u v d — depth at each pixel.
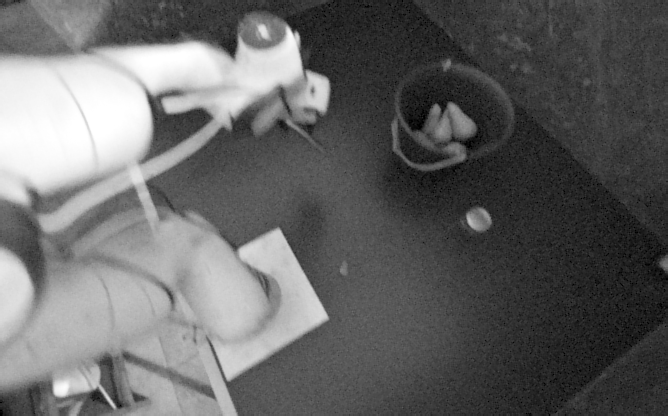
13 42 2.486
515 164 1.013
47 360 0.280
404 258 0.889
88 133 0.269
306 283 0.847
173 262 0.417
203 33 1.163
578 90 0.917
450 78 0.887
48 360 0.281
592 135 0.943
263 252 0.880
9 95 0.228
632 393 0.662
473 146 0.941
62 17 0.910
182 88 0.484
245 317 0.455
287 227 0.922
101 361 1.460
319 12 1.291
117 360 1.465
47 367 0.284
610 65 0.820
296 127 0.787
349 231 0.919
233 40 1.224
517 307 0.839
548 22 0.901
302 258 0.886
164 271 0.394
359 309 0.833
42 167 0.251
